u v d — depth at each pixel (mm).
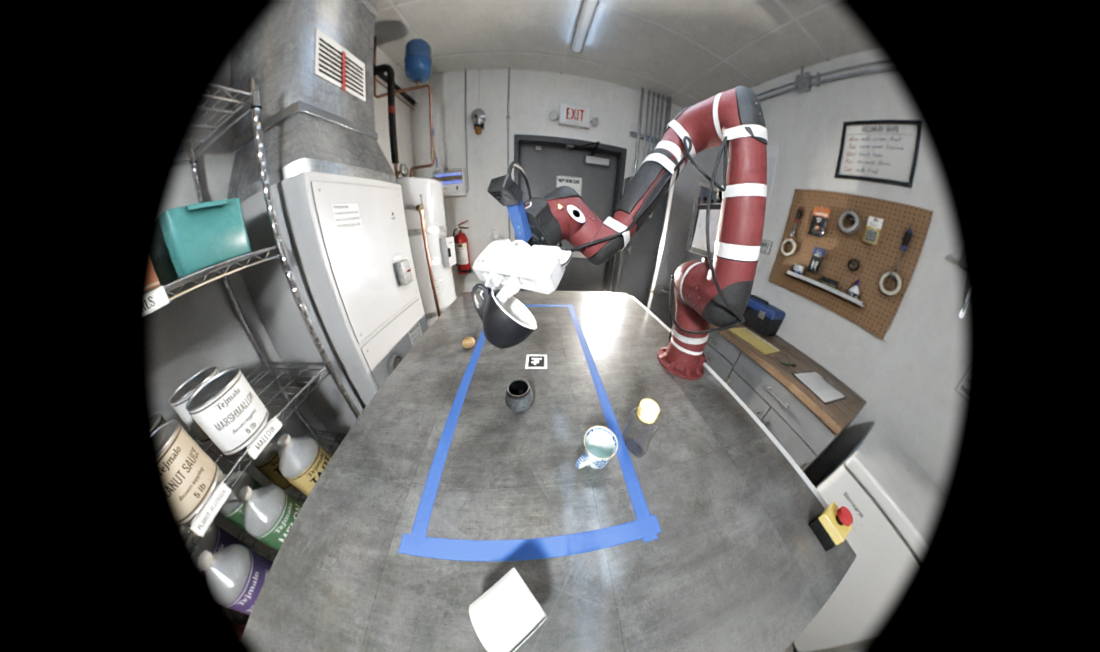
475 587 221
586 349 812
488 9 660
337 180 425
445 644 150
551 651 162
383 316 740
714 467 396
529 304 1187
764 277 1221
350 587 164
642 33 797
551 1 637
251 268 348
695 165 321
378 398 509
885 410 409
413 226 1080
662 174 375
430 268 1210
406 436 427
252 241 315
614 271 2371
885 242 379
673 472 397
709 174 1066
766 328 1067
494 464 405
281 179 291
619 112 1568
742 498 324
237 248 202
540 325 967
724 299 360
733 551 246
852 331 618
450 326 914
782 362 810
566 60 1176
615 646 165
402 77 1048
